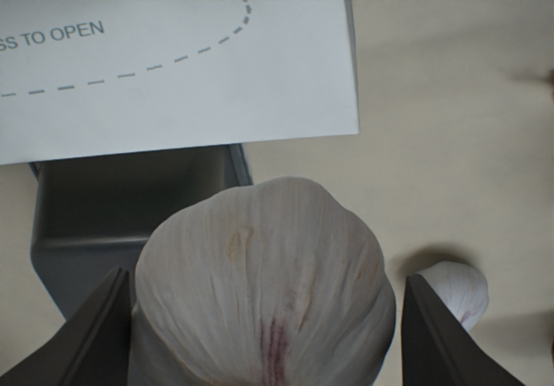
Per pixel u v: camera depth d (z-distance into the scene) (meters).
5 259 0.449
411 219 0.399
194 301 0.112
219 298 0.110
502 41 0.314
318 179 0.382
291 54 0.243
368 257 0.119
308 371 0.113
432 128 0.353
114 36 0.241
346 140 0.362
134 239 0.327
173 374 0.120
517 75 0.326
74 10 0.234
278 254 0.113
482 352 0.102
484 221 0.397
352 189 0.385
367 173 0.377
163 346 0.115
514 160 0.364
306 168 0.377
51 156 0.283
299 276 0.113
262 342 0.110
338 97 0.255
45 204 0.350
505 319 0.461
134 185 0.346
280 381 0.110
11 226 0.425
